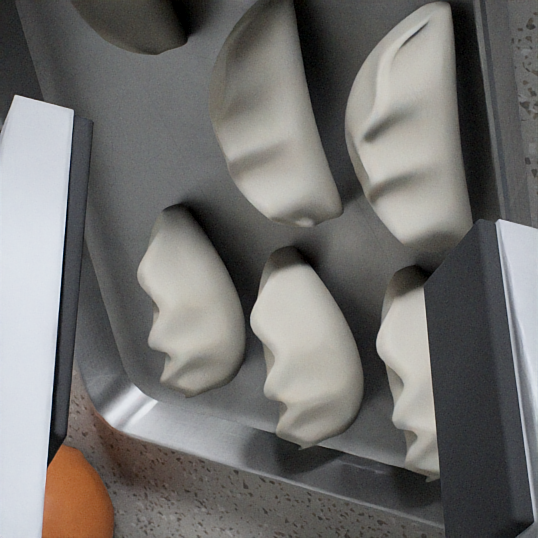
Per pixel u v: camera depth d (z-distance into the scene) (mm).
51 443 107
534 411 123
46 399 105
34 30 427
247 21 357
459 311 136
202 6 386
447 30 334
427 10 337
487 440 126
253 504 501
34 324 109
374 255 399
